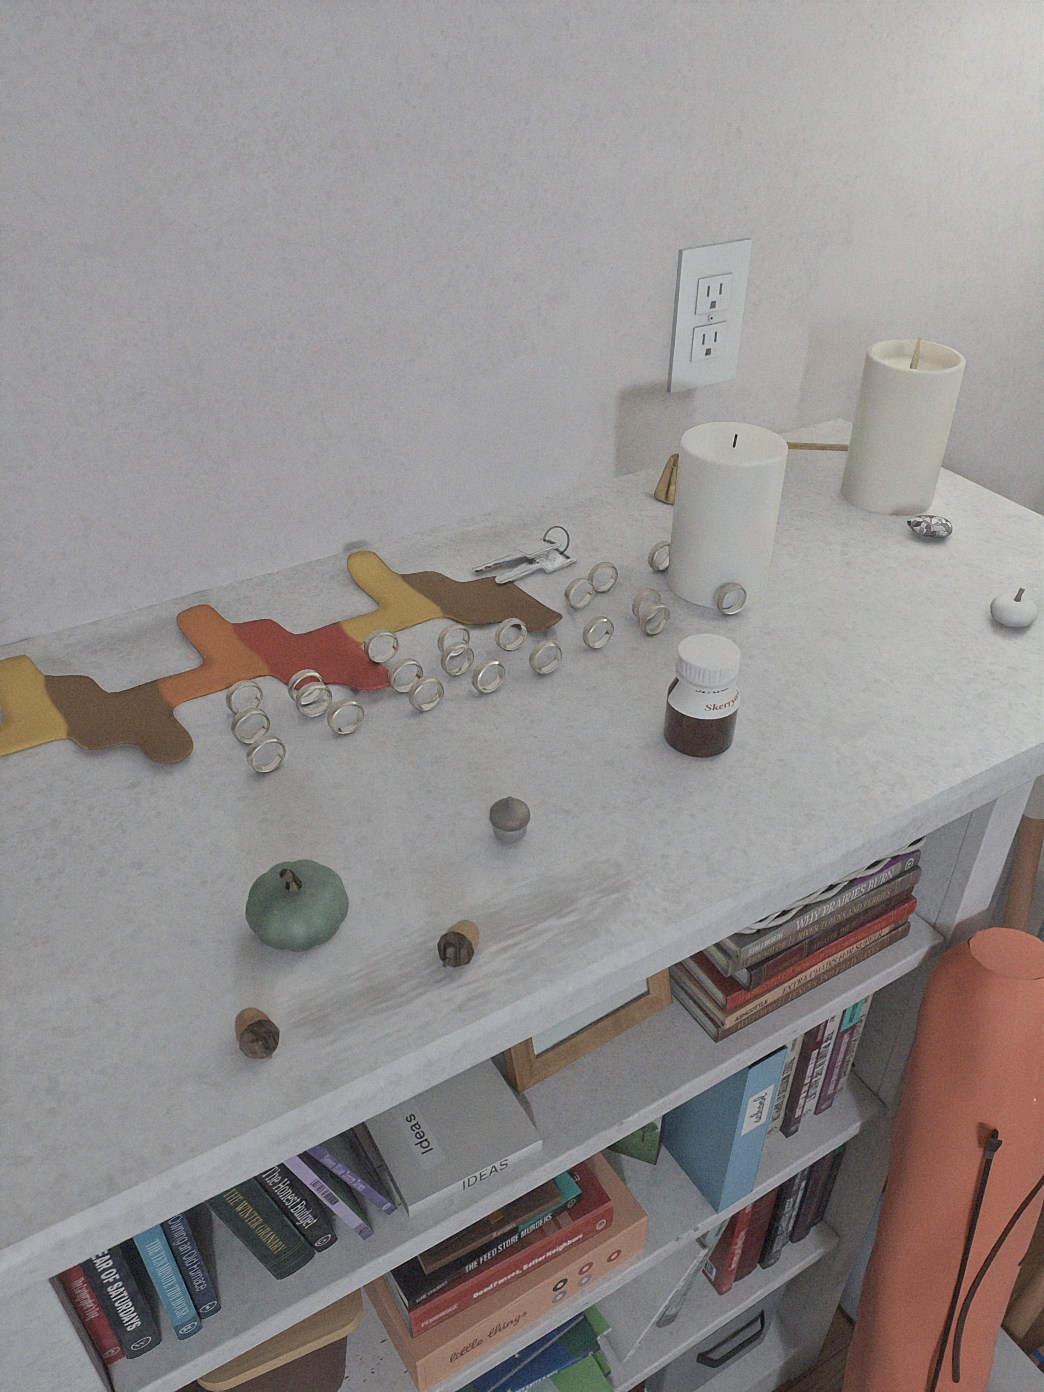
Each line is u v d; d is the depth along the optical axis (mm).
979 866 1015
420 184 734
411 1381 1001
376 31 670
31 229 627
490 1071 927
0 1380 649
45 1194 439
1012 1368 1540
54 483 709
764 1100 1038
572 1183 1024
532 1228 998
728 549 762
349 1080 483
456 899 568
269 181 683
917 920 1086
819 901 942
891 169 942
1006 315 1123
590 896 571
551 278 823
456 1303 968
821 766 655
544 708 697
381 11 665
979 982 992
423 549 856
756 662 739
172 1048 495
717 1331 1427
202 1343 766
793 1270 1371
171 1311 742
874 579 827
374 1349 1023
